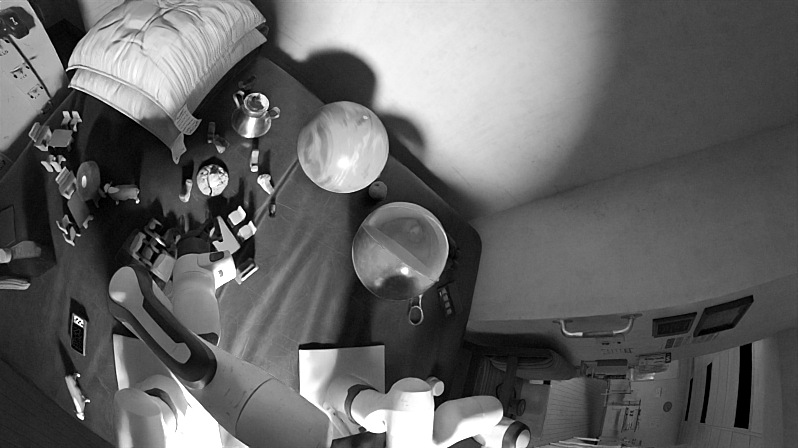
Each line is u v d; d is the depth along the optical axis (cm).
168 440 26.8
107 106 36.1
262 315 68.6
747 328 45.3
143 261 44.3
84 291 31.7
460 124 114.4
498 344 168.9
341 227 91.1
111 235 41.0
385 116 122.5
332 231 88.6
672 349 94.6
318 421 27.3
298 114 86.4
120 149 42.8
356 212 96.2
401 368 95.8
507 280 128.8
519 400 134.6
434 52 86.7
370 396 63.3
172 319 25.0
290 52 98.0
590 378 452.3
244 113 64.3
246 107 62.1
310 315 77.8
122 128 42.5
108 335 35.7
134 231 44.2
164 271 48.8
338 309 84.6
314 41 91.5
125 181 44.7
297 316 75.2
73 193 29.4
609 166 101.2
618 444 440.1
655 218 78.8
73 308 27.2
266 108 66.3
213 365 24.9
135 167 47.1
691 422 232.4
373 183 97.5
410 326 102.5
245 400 25.0
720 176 51.9
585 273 96.9
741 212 39.9
